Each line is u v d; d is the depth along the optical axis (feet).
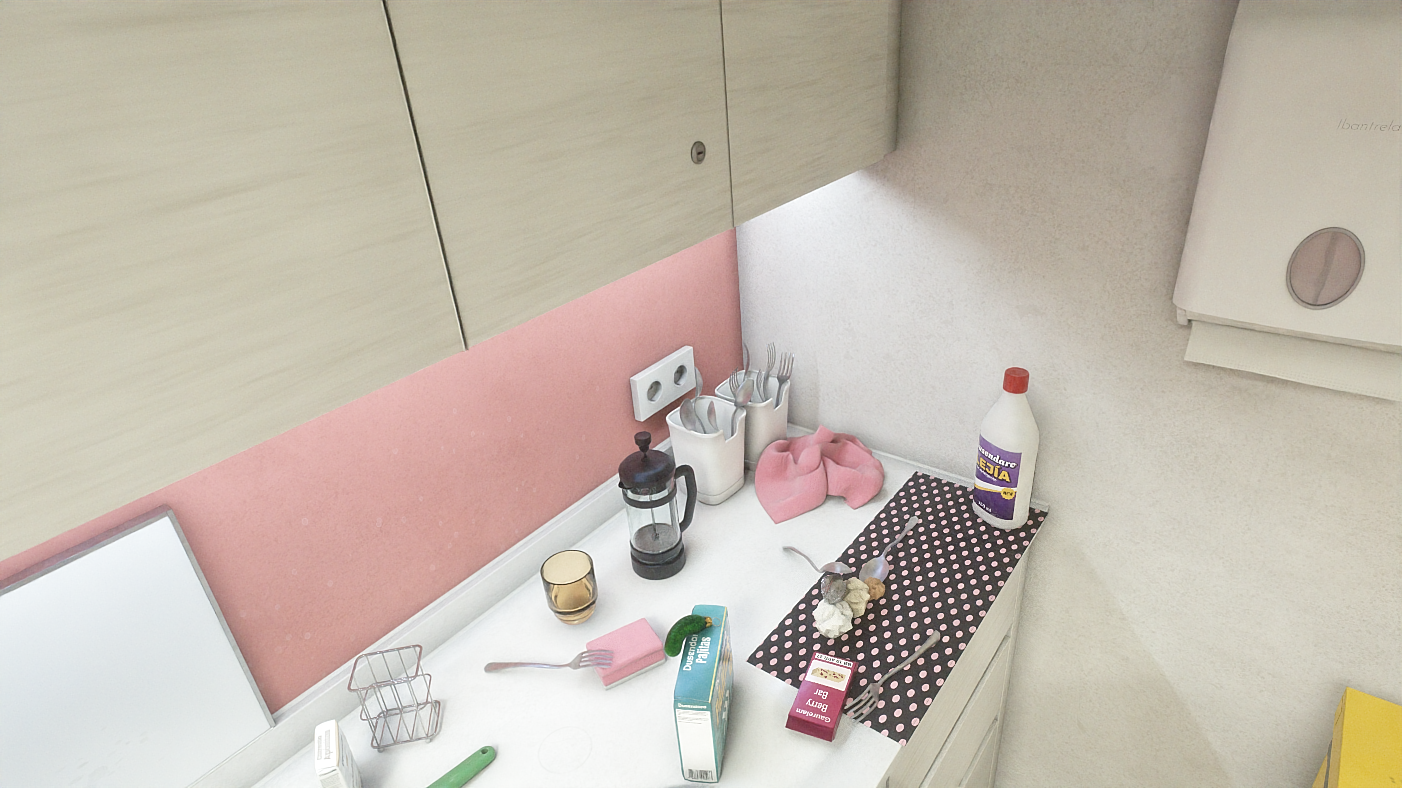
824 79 3.264
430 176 1.948
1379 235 2.629
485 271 2.146
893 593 3.772
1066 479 4.159
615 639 3.482
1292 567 3.635
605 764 3.063
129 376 1.538
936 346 4.314
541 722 3.260
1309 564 3.584
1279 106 2.656
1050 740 4.967
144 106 1.455
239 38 1.550
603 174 2.406
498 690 3.426
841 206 4.323
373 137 1.811
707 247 4.662
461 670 3.543
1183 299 3.118
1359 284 2.718
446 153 1.968
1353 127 2.553
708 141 2.765
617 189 2.469
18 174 1.338
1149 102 3.233
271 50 1.600
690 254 4.550
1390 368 2.912
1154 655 4.264
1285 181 2.727
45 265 1.396
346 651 3.340
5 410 1.399
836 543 4.133
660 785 2.966
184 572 2.689
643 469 3.735
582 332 4.005
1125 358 3.714
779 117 3.073
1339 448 3.321
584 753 3.114
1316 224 2.720
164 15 1.446
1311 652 3.740
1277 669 3.876
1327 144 2.613
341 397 1.900
